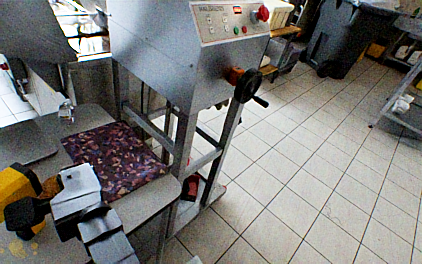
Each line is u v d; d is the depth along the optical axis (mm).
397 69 4950
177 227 1257
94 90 960
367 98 3446
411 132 2926
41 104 1369
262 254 1377
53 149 733
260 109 2591
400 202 1945
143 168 743
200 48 558
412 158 2484
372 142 2559
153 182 721
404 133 2868
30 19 676
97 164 721
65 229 298
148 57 712
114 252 268
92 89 950
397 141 2687
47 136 745
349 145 2421
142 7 640
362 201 1864
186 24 558
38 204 406
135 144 813
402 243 1641
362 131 2693
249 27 686
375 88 3826
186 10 542
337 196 1848
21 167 457
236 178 1772
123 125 871
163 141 866
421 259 1576
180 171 869
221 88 736
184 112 697
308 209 1693
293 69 3703
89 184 346
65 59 807
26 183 450
